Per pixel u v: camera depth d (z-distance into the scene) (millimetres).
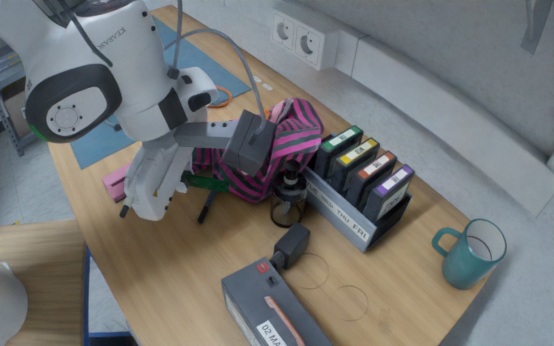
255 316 396
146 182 430
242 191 639
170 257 544
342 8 654
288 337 380
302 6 706
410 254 568
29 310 494
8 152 1836
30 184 1682
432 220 617
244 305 405
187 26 1087
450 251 525
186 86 437
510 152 464
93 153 684
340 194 564
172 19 1127
